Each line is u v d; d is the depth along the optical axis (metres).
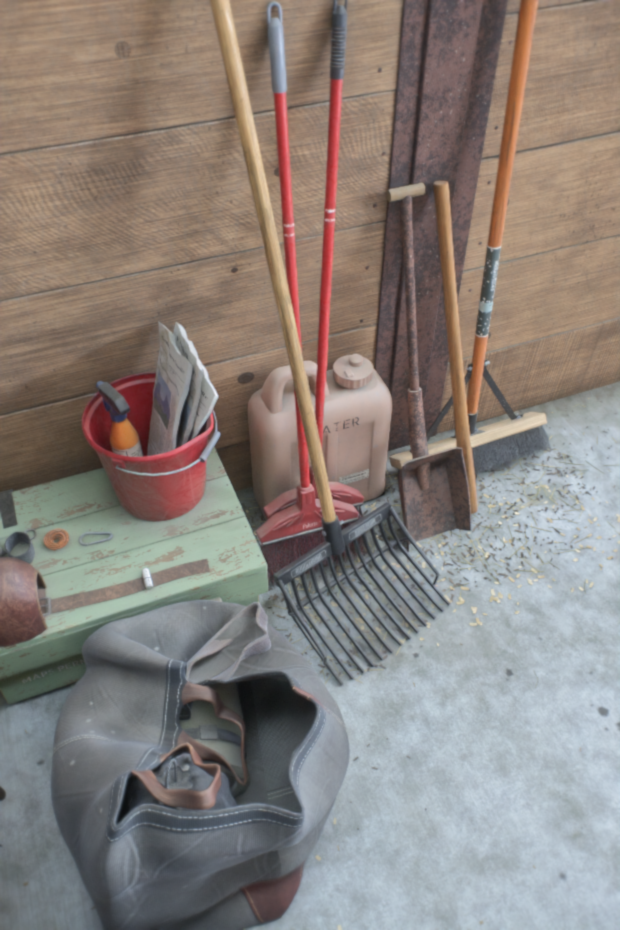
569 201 1.969
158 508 1.794
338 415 1.937
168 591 1.710
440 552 2.099
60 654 1.703
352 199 1.737
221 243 1.691
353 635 1.929
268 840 1.259
